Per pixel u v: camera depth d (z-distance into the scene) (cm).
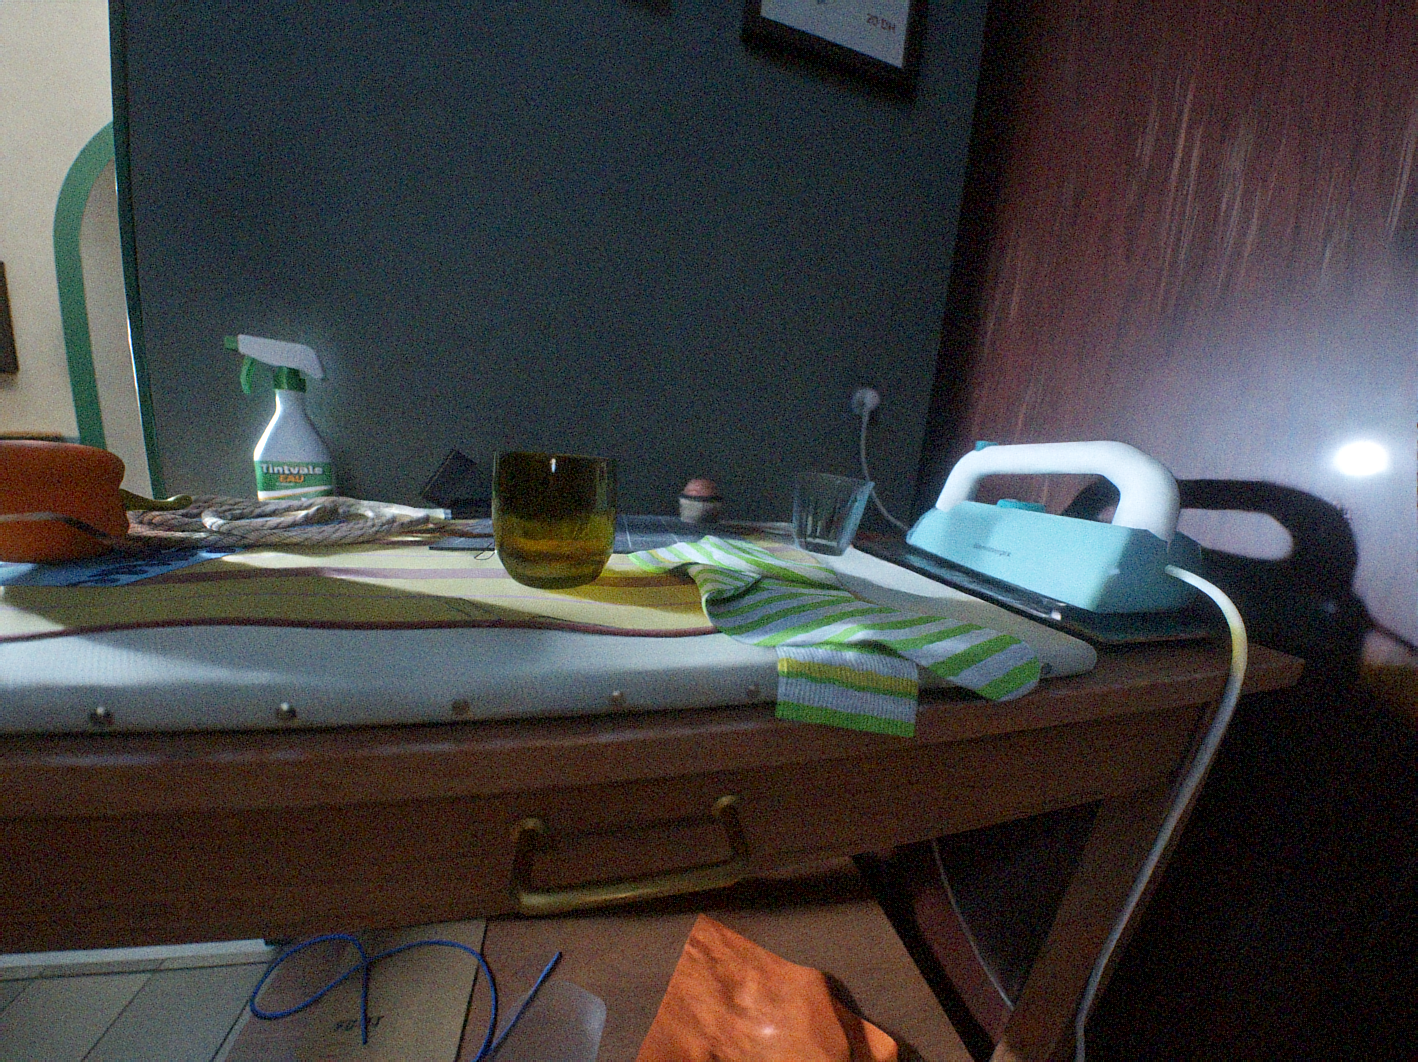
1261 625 33.1
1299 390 31.0
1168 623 30.2
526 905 14.9
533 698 15.2
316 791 13.3
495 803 17.6
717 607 23.3
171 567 22.4
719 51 53.4
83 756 11.5
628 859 19.9
